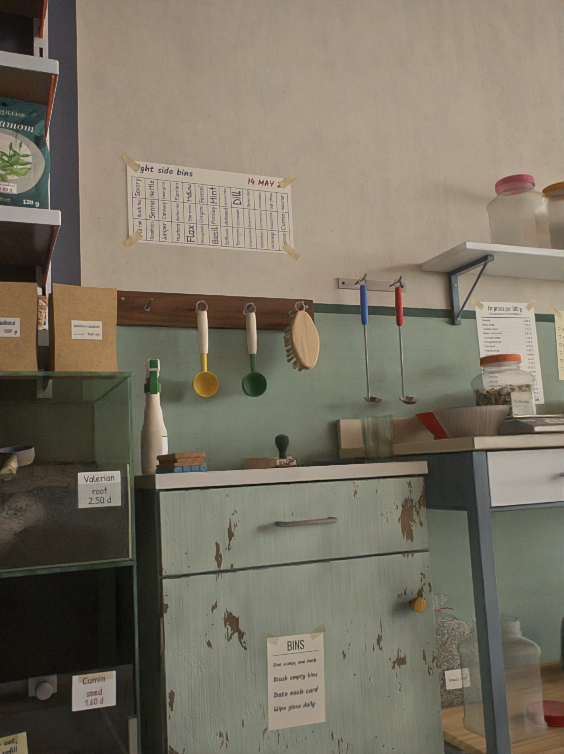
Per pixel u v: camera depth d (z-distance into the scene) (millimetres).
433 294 1966
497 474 1338
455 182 2046
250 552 1213
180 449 1640
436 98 2060
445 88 2078
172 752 1122
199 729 1143
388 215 1944
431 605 1332
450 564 1872
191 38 1789
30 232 1333
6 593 1452
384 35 2019
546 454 1388
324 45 1938
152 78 1735
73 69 1663
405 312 1922
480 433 1388
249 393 1684
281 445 1529
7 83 1362
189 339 1683
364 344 1862
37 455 1509
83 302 1198
